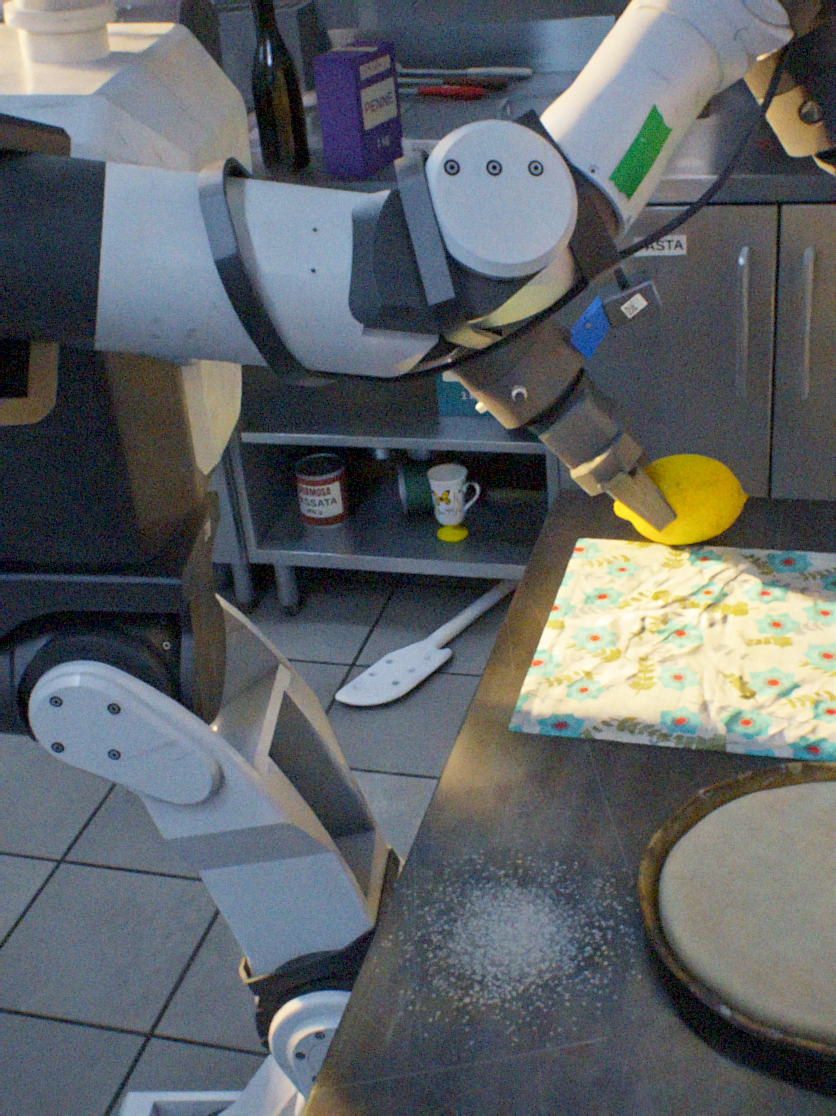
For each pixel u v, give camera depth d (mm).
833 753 914
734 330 2218
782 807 856
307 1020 1100
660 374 2289
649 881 815
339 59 2191
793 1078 703
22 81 768
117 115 743
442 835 884
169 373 834
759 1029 709
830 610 1060
